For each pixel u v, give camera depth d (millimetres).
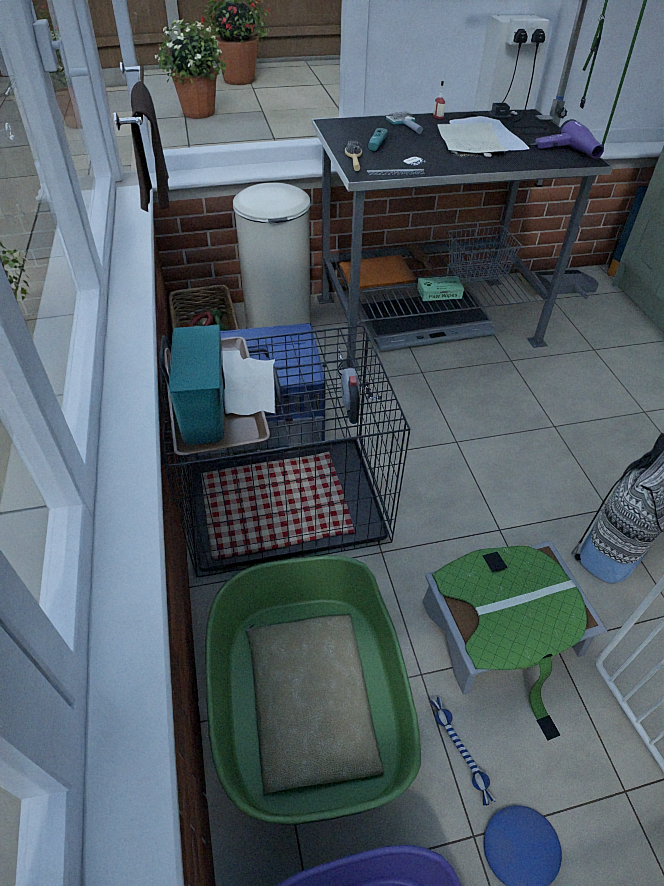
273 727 1482
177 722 1175
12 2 1187
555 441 2230
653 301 2750
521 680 1612
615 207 2871
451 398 2382
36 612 815
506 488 2073
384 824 1371
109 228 2009
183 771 1134
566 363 2547
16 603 751
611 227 2953
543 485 2084
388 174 1936
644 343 2660
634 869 1305
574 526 1966
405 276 2495
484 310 2732
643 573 1846
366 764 1438
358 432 2244
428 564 1860
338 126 2231
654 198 2568
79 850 821
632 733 1515
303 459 2129
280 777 1407
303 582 1705
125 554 1172
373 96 2391
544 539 1930
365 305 2733
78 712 932
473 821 1376
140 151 1761
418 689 1593
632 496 1621
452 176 1942
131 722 955
